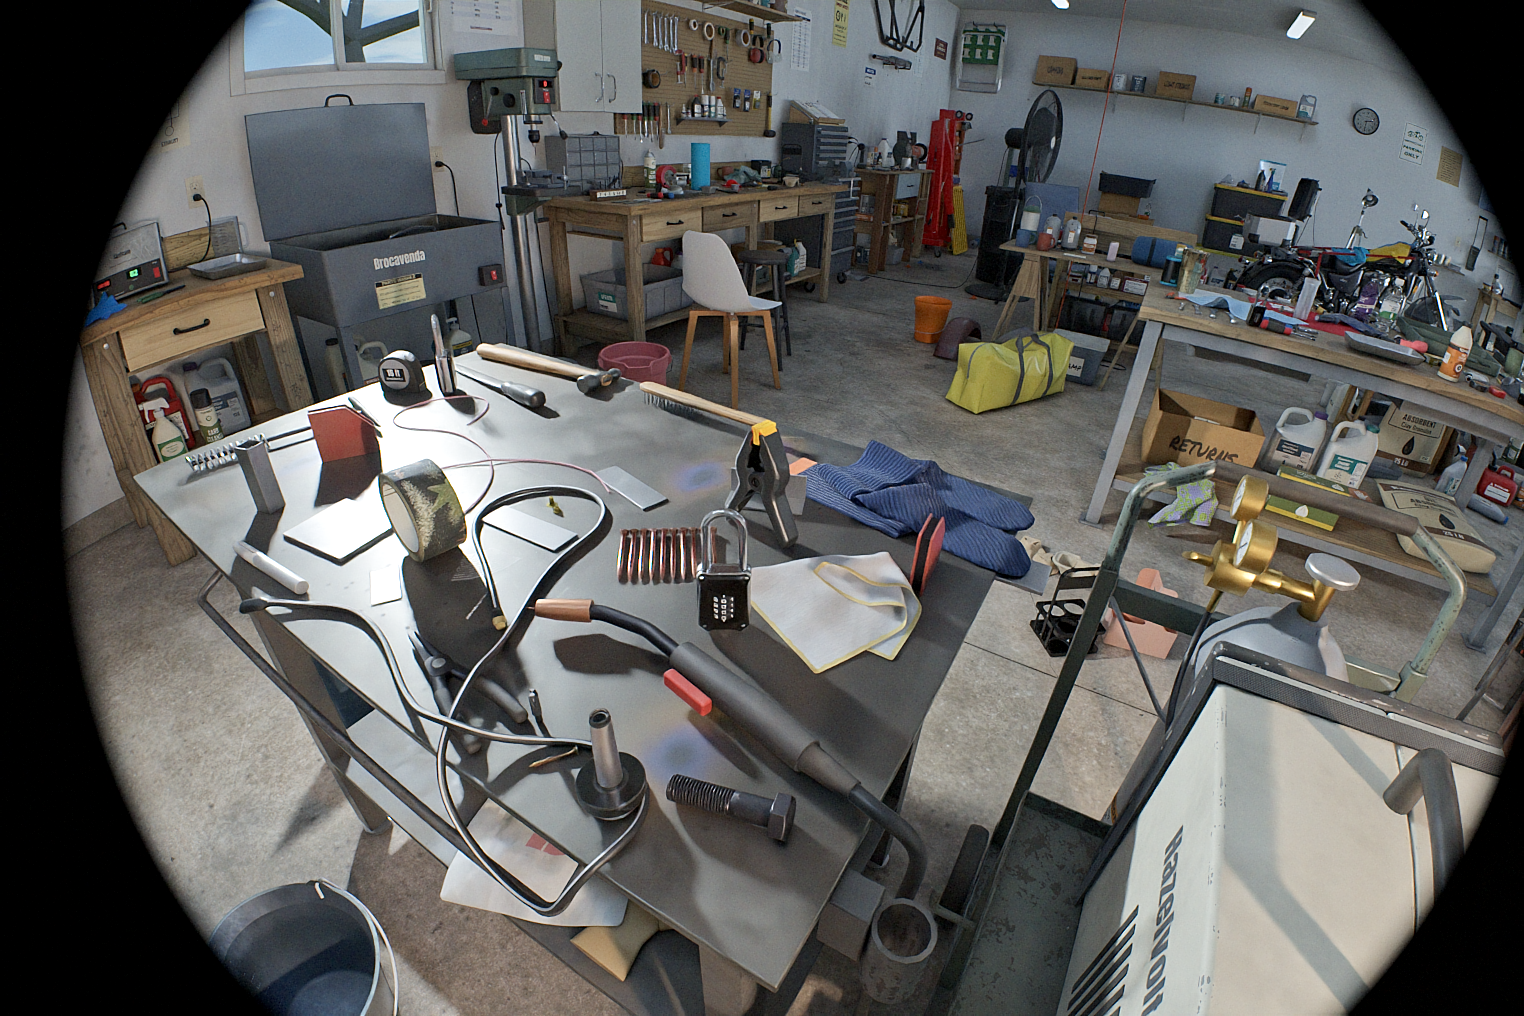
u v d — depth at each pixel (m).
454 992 1.003
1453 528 2.003
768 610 0.654
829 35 5.207
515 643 0.592
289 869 1.138
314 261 2.079
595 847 0.430
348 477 0.824
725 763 0.498
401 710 0.513
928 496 0.832
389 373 1.048
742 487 0.746
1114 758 1.548
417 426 0.965
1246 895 0.317
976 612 0.677
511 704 0.517
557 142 3.169
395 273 2.296
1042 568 0.769
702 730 0.524
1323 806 0.366
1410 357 1.763
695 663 0.547
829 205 4.816
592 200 3.144
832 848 0.443
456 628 0.602
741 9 4.039
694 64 3.914
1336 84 5.918
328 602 0.615
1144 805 0.543
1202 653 0.707
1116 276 4.232
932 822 1.380
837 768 0.472
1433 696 1.742
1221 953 0.290
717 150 4.469
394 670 0.539
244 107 1.983
